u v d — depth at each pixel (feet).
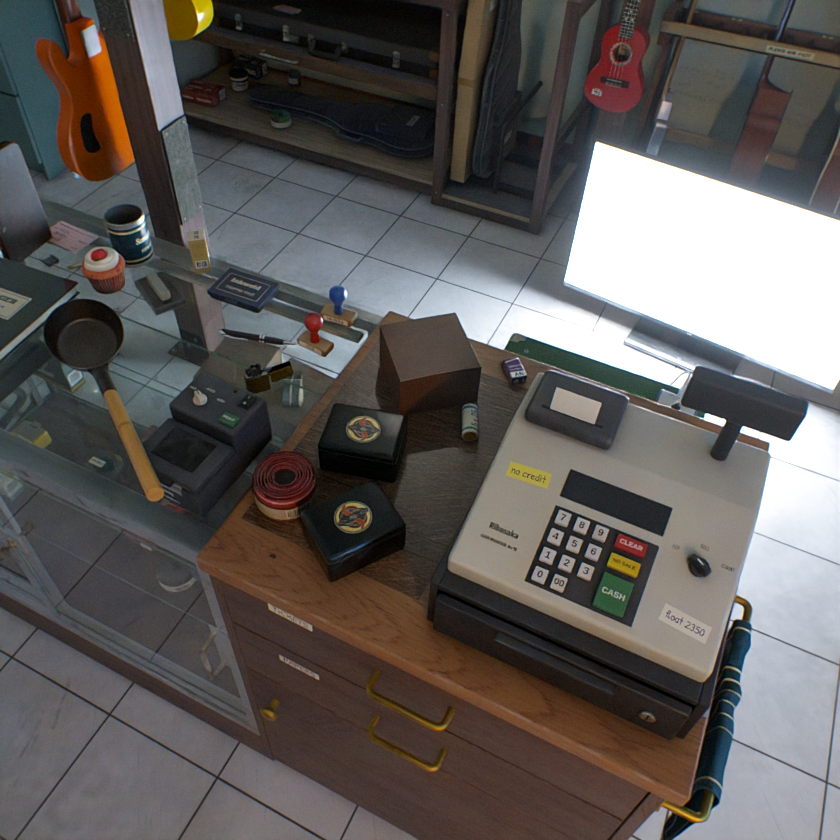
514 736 3.165
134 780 5.523
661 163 7.445
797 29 8.756
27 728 5.751
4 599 5.830
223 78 12.139
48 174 10.632
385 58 9.611
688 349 8.577
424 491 3.597
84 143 6.659
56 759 5.608
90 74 6.456
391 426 3.620
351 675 3.552
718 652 2.751
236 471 3.559
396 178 10.487
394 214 10.313
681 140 10.015
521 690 2.976
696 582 2.762
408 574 3.303
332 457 3.582
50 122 10.361
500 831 4.090
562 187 10.479
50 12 9.775
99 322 4.166
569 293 9.273
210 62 12.518
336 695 3.833
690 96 9.759
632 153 7.550
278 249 9.747
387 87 9.589
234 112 11.413
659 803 2.960
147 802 5.428
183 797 5.454
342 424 3.623
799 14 8.652
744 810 5.466
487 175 10.360
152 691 5.626
